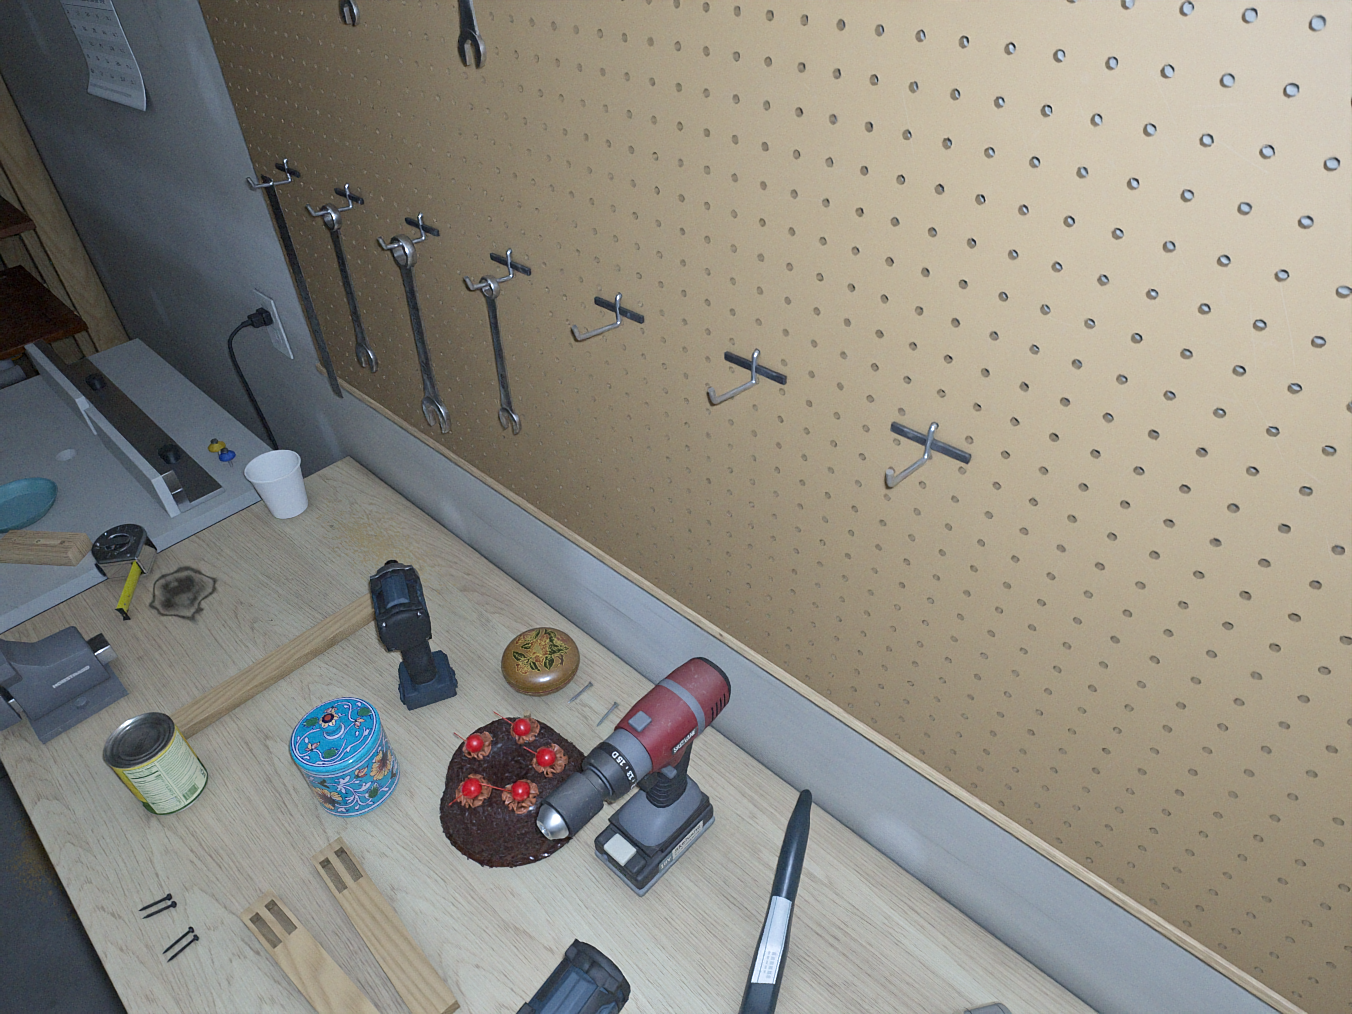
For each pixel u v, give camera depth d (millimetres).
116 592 1281
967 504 576
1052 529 538
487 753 958
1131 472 482
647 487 846
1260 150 367
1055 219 442
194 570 1313
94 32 1388
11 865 1888
